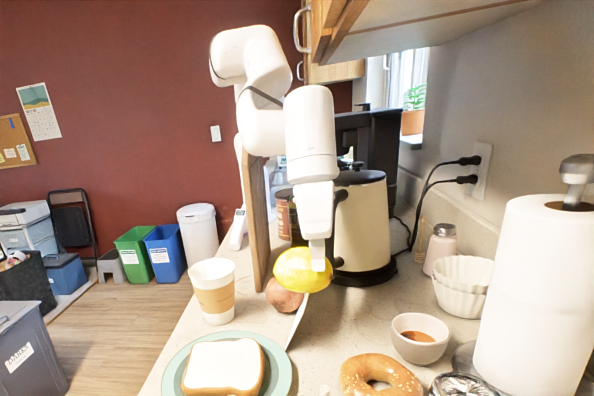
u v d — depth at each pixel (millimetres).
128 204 3039
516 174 568
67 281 2848
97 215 3163
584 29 422
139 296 2679
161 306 2483
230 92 2448
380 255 664
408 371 419
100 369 1921
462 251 732
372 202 626
